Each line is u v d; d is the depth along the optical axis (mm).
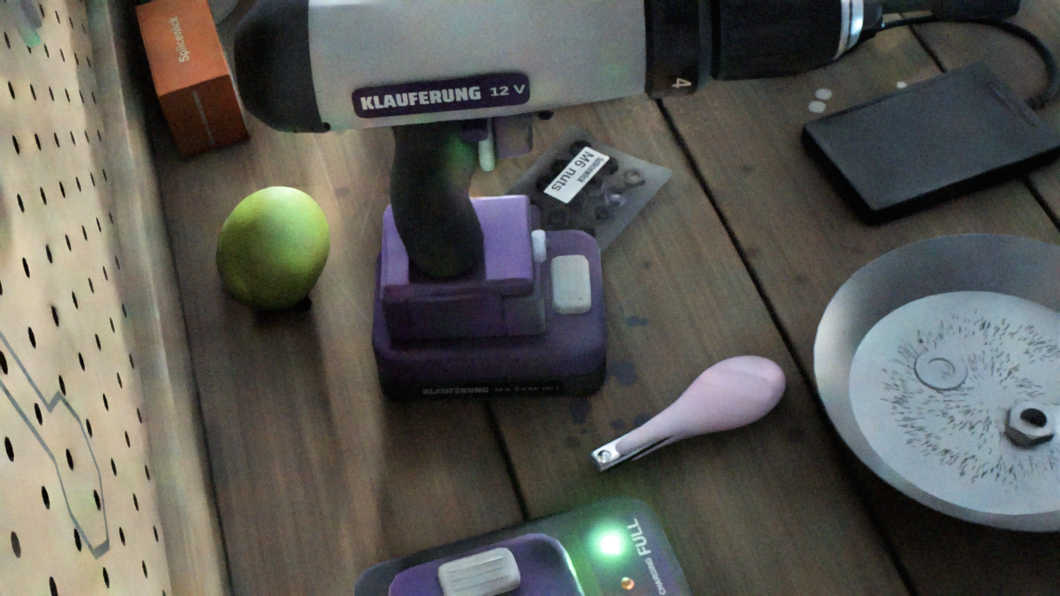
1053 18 611
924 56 624
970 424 503
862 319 539
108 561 364
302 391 632
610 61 423
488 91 439
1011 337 517
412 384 592
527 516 561
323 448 610
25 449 310
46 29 506
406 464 592
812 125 608
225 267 639
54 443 339
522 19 425
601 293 564
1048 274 517
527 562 483
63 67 521
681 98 658
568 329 556
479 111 451
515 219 550
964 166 568
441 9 434
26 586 280
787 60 409
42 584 293
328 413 620
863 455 497
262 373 646
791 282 579
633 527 497
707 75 421
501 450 581
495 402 594
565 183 630
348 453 605
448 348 571
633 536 495
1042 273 518
